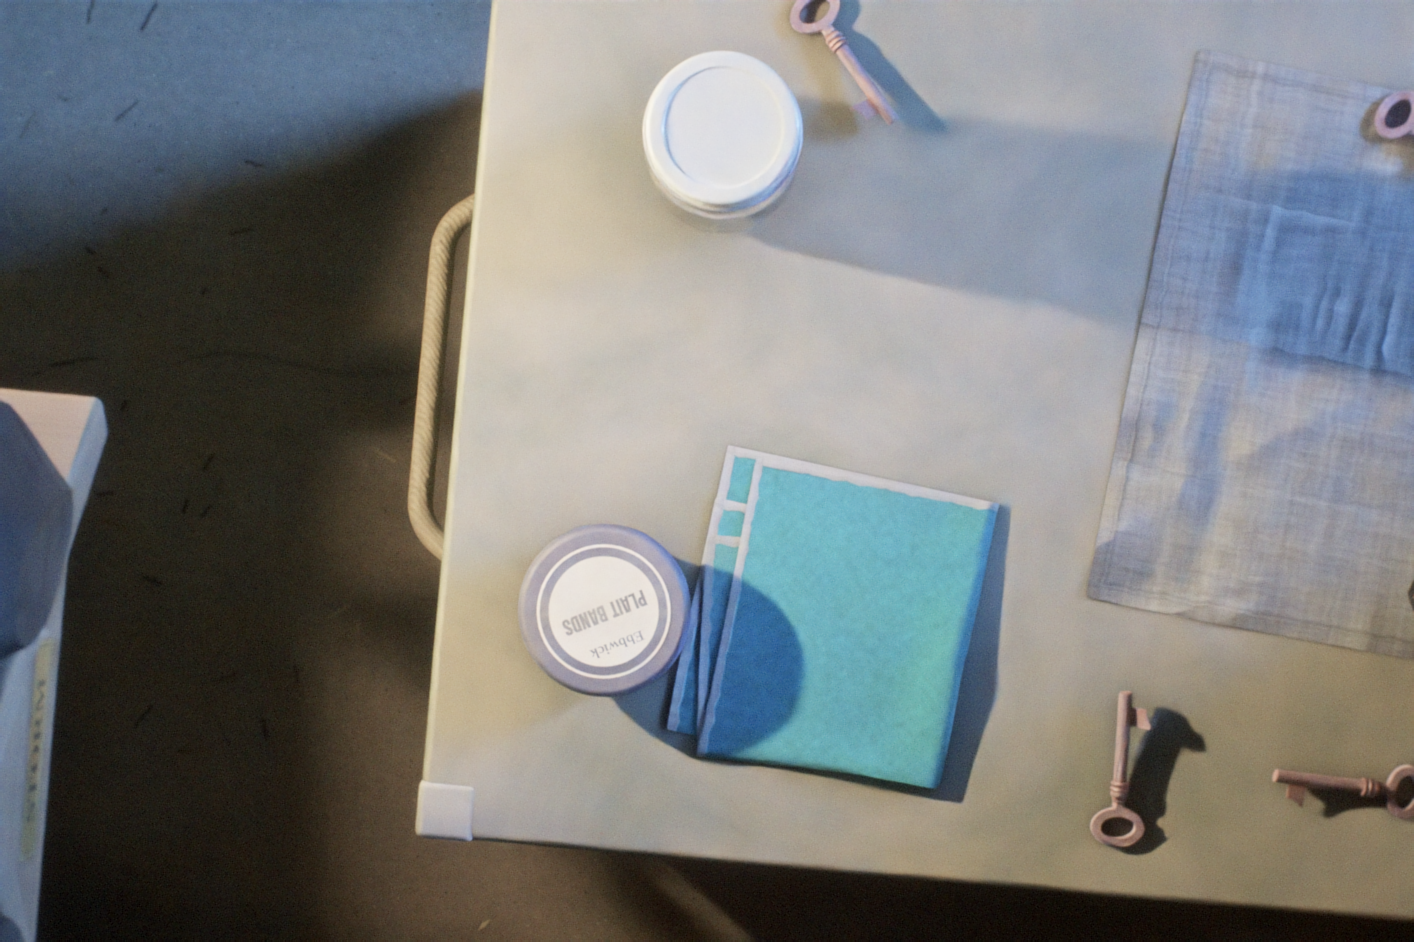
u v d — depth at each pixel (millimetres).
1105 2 1254
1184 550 1253
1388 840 1254
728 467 1253
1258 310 1253
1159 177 1254
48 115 1794
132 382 1794
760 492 1251
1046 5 1254
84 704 1794
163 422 1794
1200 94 1253
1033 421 1254
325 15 1794
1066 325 1254
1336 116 1253
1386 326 1253
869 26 1254
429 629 1794
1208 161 1253
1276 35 1254
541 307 1254
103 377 1794
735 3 1254
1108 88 1254
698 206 1138
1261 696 1254
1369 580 1253
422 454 1496
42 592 742
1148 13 1254
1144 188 1254
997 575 1254
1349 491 1253
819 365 1254
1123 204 1254
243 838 1794
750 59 1123
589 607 1218
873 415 1254
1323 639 1253
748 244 1254
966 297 1254
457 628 1254
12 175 1794
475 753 1254
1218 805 1254
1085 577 1254
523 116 1254
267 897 1794
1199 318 1253
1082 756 1254
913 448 1254
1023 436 1254
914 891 1794
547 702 1254
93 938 1794
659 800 1254
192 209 1794
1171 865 1254
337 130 1794
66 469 797
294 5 1794
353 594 1794
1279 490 1253
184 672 1794
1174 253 1253
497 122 1254
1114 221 1254
